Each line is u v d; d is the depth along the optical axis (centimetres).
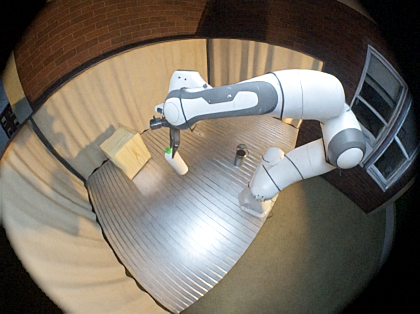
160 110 41.4
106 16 38.0
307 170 27.7
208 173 85.0
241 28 108.5
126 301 16.5
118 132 84.9
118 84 75.8
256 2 66.1
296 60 71.5
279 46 72.0
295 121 112.2
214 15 109.2
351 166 12.4
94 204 66.7
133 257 46.4
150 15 65.2
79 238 29.6
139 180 82.5
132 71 78.4
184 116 25.1
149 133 116.8
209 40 113.4
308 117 18.3
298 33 68.0
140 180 82.6
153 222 62.9
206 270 44.1
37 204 14.2
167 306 25.9
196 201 72.1
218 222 62.8
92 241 37.6
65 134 54.6
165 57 94.0
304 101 16.1
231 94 19.7
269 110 18.7
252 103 19.0
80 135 66.8
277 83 17.1
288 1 41.9
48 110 35.0
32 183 15.9
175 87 32.8
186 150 99.7
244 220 62.1
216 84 153.7
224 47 110.0
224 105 21.1
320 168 24.2
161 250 51.6
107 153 70.5
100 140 85.5
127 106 92.4
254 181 41.7
